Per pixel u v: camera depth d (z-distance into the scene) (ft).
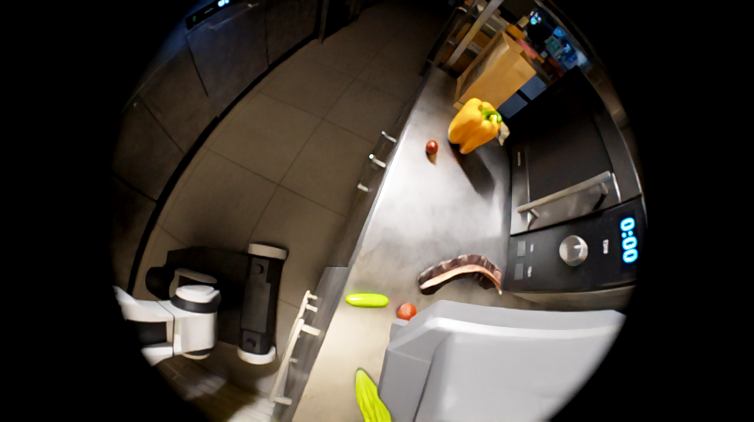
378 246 0.938
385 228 0.974
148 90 1.299
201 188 3.193
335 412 0.638
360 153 4.494
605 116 0.607
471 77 1.339
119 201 1.477
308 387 0.652
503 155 1.482
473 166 1.305
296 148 4.060
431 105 1.362
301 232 3.625
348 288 0.841
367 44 5.967
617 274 0.413
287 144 4.022
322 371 0.695
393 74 5.763
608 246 0.506
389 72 5.739
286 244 3.477
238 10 1.980
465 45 1.401
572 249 0.654
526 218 1.085
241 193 3.451
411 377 0.178
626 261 0.385
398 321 0.256
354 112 4.798
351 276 0.861
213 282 2.123
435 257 1.012
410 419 0.164
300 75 4.675
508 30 1.548
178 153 2.640
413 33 7.346
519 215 1.154
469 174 1.267
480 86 1.216
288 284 3.287
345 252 1.437
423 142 1.217
